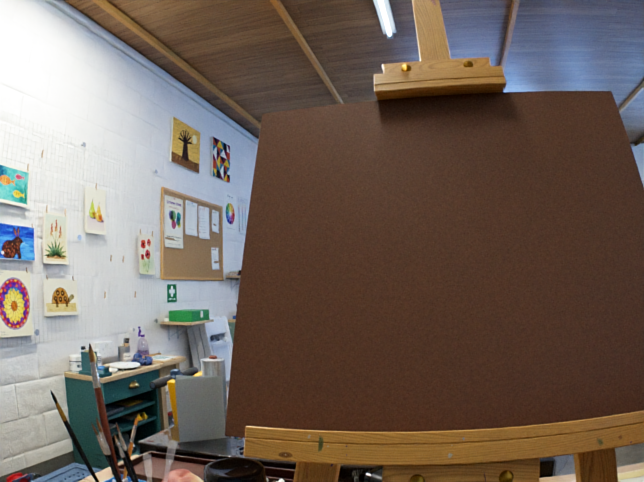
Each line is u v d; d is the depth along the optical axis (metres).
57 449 2.321
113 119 3.119
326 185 0.575
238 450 0.968
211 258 4.510
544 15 2.843
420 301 0.487
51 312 2.419
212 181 4.645
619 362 0.402
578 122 0.528
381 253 0.520
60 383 2.451
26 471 2.041
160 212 3.712
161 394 3.018
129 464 0.632
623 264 0.442
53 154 2.531
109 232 3.058
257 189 0.597
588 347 0.419
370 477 0.692
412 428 0.433
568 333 0.431
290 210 0.572
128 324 3.196
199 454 0.944
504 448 0.377
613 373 0.400
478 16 2.961
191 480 0.690
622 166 0.488
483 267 0.485
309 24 3.135
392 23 3.055
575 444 0.359
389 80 0.585
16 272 2.185
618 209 0.469
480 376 0.438
